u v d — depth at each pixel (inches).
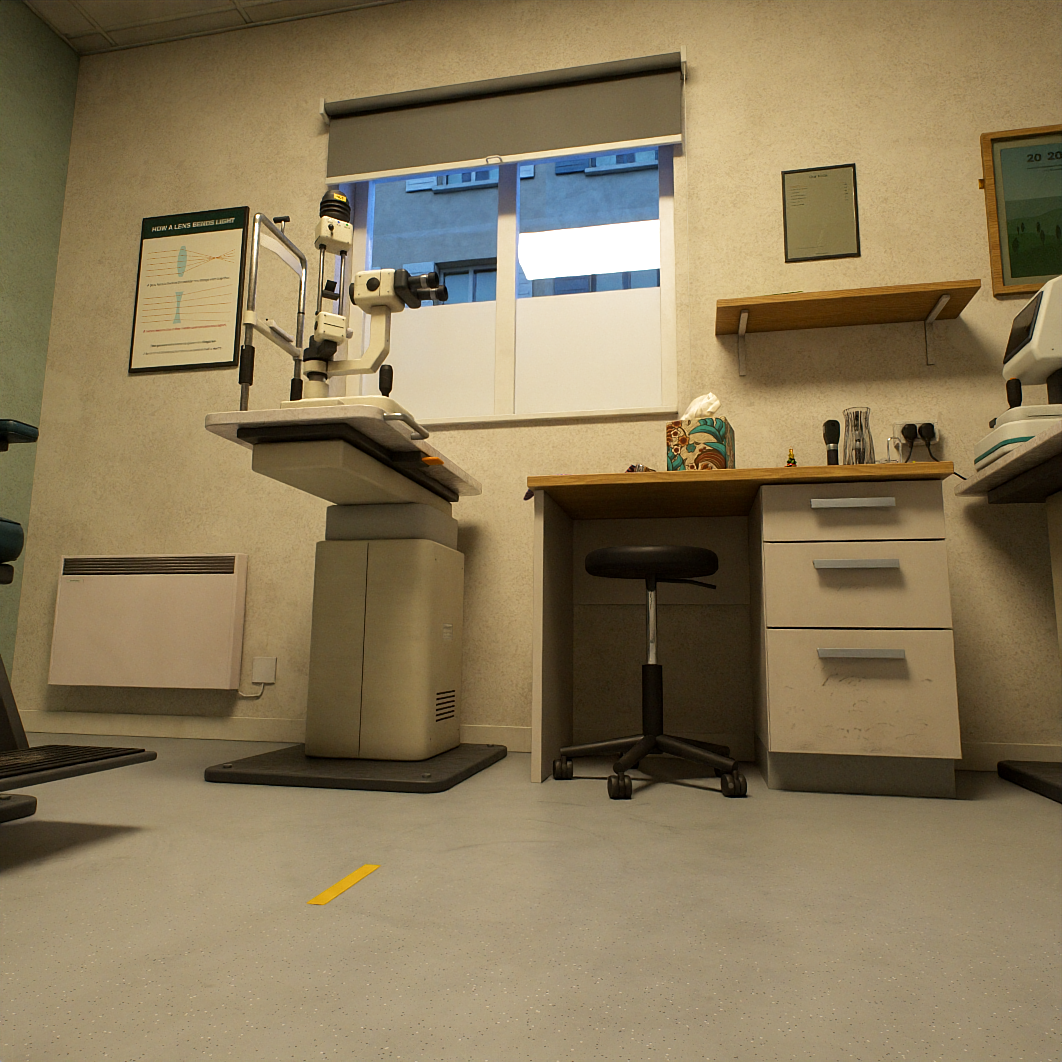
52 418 114.91
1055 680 82.54
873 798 66.55
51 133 118.44
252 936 33.65
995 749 82.32
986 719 83.34
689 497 79.37
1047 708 82.30
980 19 94.87
